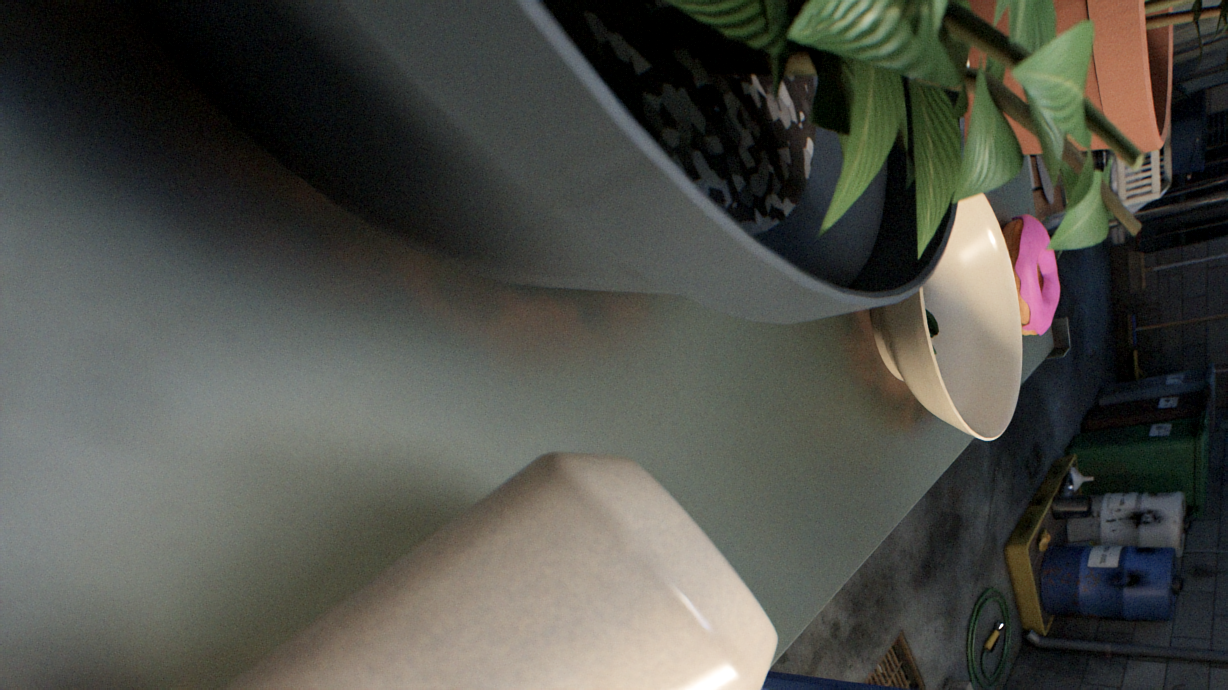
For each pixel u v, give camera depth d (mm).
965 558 2356
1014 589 2899
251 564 126
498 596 98
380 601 97
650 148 82
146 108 111
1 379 99
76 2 104
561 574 101
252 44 96
